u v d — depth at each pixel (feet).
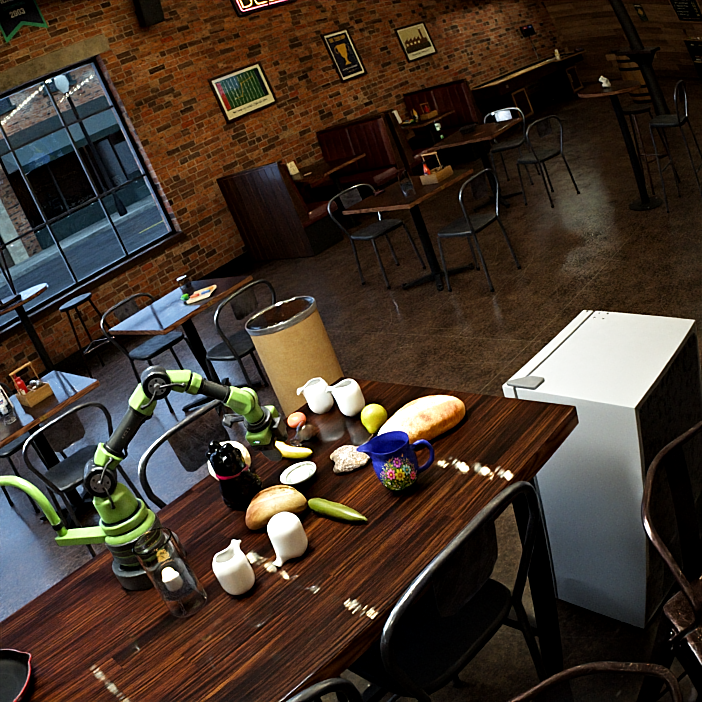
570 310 13.168
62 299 24.585
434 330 15.201
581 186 20.094
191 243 27.100
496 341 13.448
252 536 5.535
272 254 27.179
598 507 5.878
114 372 22.559
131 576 5.425
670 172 17.809
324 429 6.638
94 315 25.360
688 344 5.489
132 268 25.948
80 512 14.434
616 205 17.283
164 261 26.587
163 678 4.409
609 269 13.979
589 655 6.127
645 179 18.194
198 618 4.861
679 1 27.540
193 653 4.532
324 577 4.707
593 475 5.760
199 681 4.253
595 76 39.705
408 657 4.864
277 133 28.679
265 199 25.627
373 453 5.088
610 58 37.600
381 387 6.910
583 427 5.610
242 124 27.776
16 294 21.255
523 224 19.081
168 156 26.248
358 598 4.365
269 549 5.280
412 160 27.424
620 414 5.157
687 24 28.471
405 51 32.098
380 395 6.768
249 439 5.495
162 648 4.705
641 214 15.915
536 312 13.781
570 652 6.320
